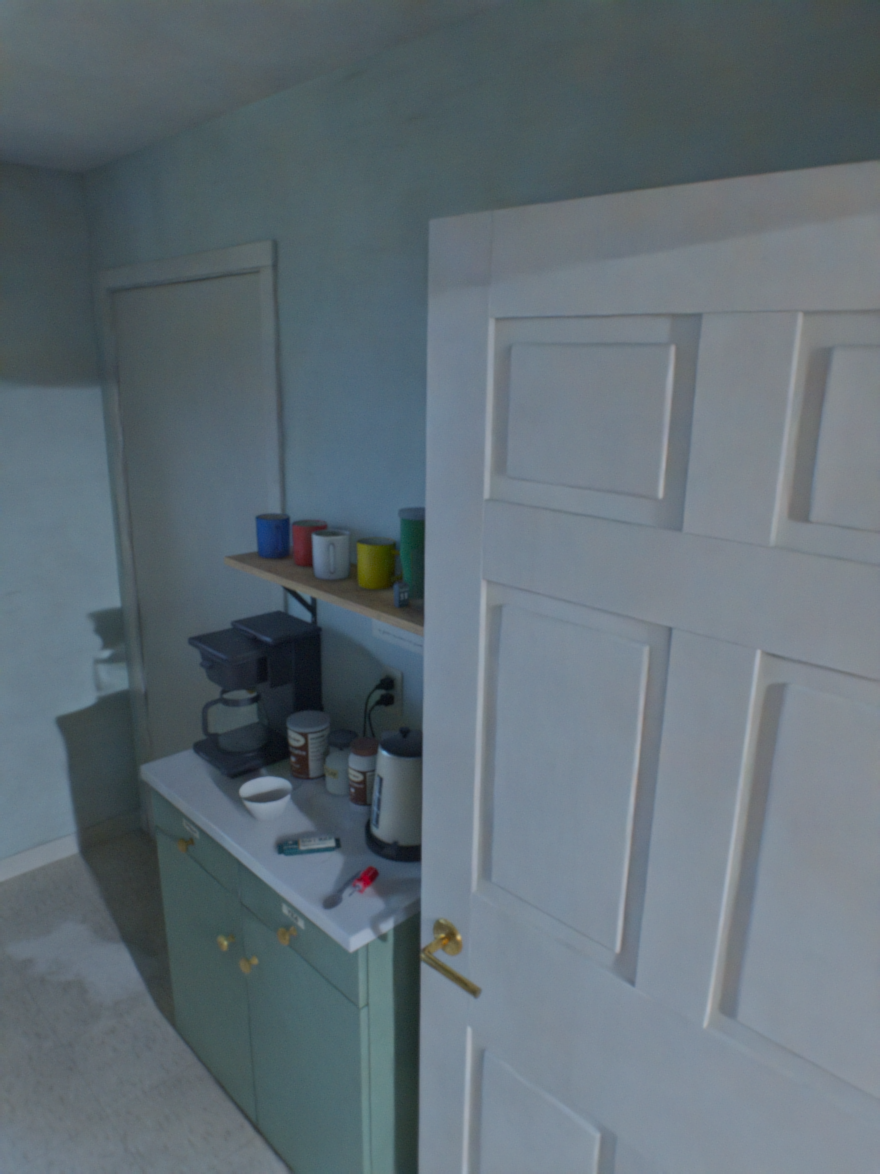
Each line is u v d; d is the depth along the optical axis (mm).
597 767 1022
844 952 837
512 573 1056
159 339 2416
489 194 1427
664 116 1169
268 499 2104
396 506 1762
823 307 734
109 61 1608
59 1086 2059
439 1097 1395
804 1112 900
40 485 2715
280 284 1924
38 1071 2102
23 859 2921
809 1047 885
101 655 2991
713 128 1121
